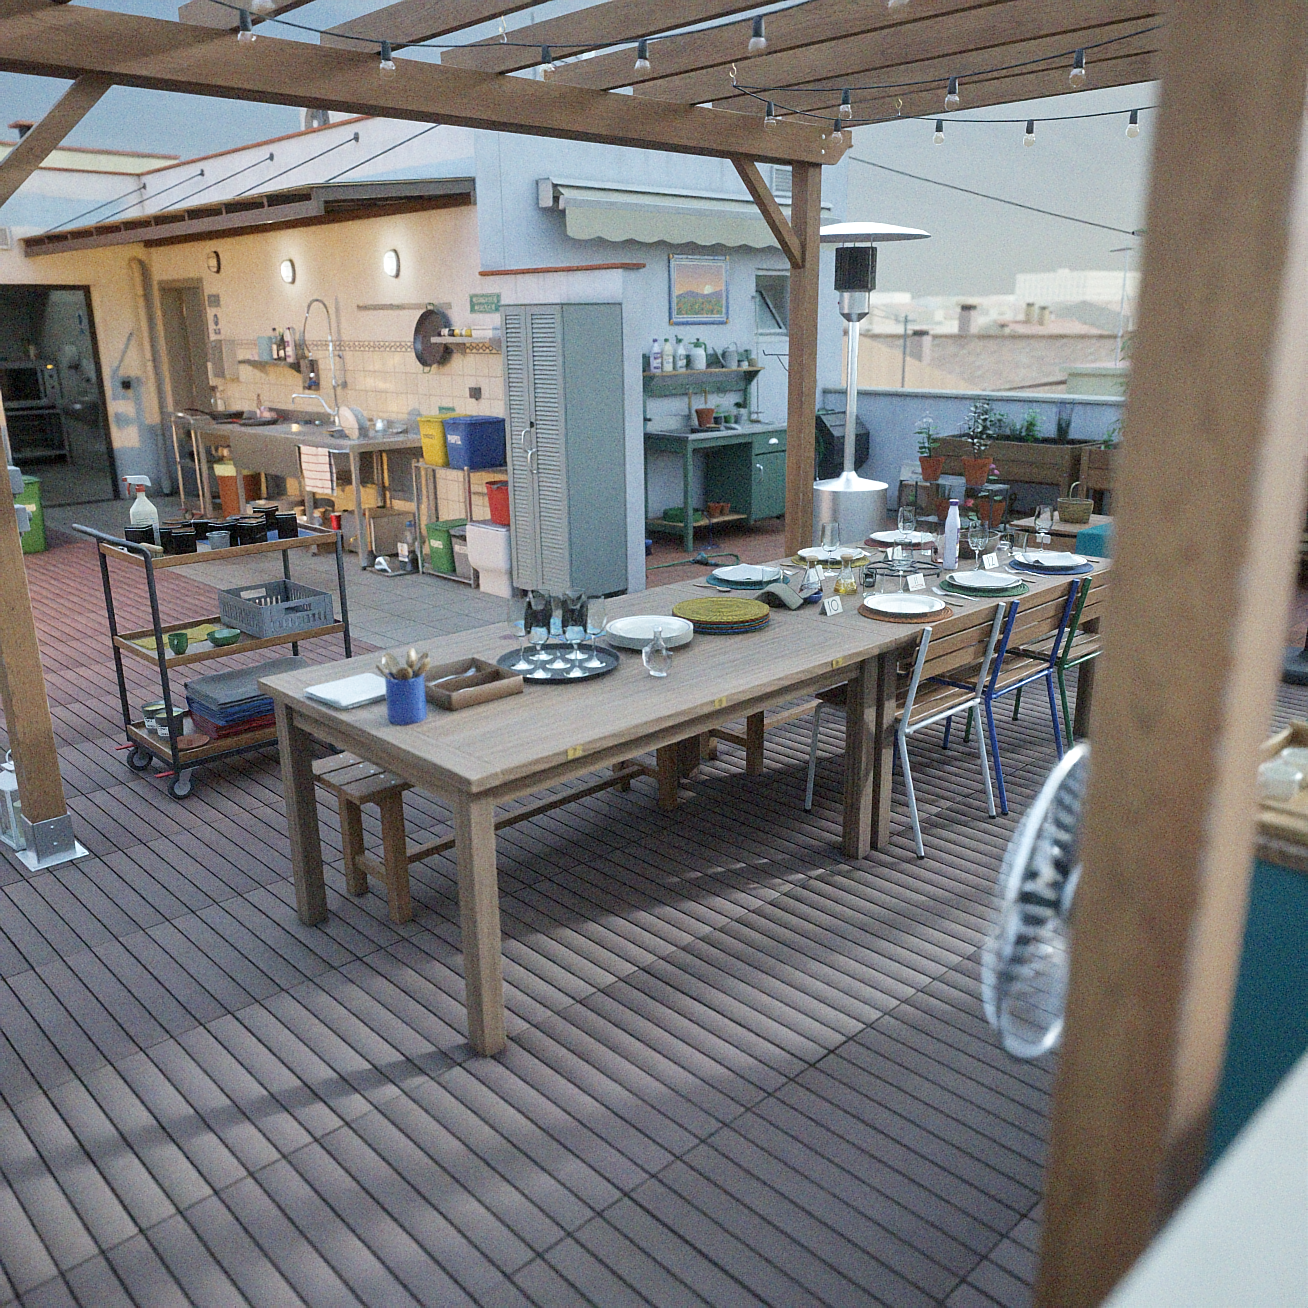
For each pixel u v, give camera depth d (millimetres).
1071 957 1029
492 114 4376
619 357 6780
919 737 4850
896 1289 2106
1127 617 927
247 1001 3028
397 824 3323
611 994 3037
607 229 7918
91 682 5745
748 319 9477
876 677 3628
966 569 4523
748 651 3455
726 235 8716
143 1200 2344
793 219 5846
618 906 3490
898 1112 2573
